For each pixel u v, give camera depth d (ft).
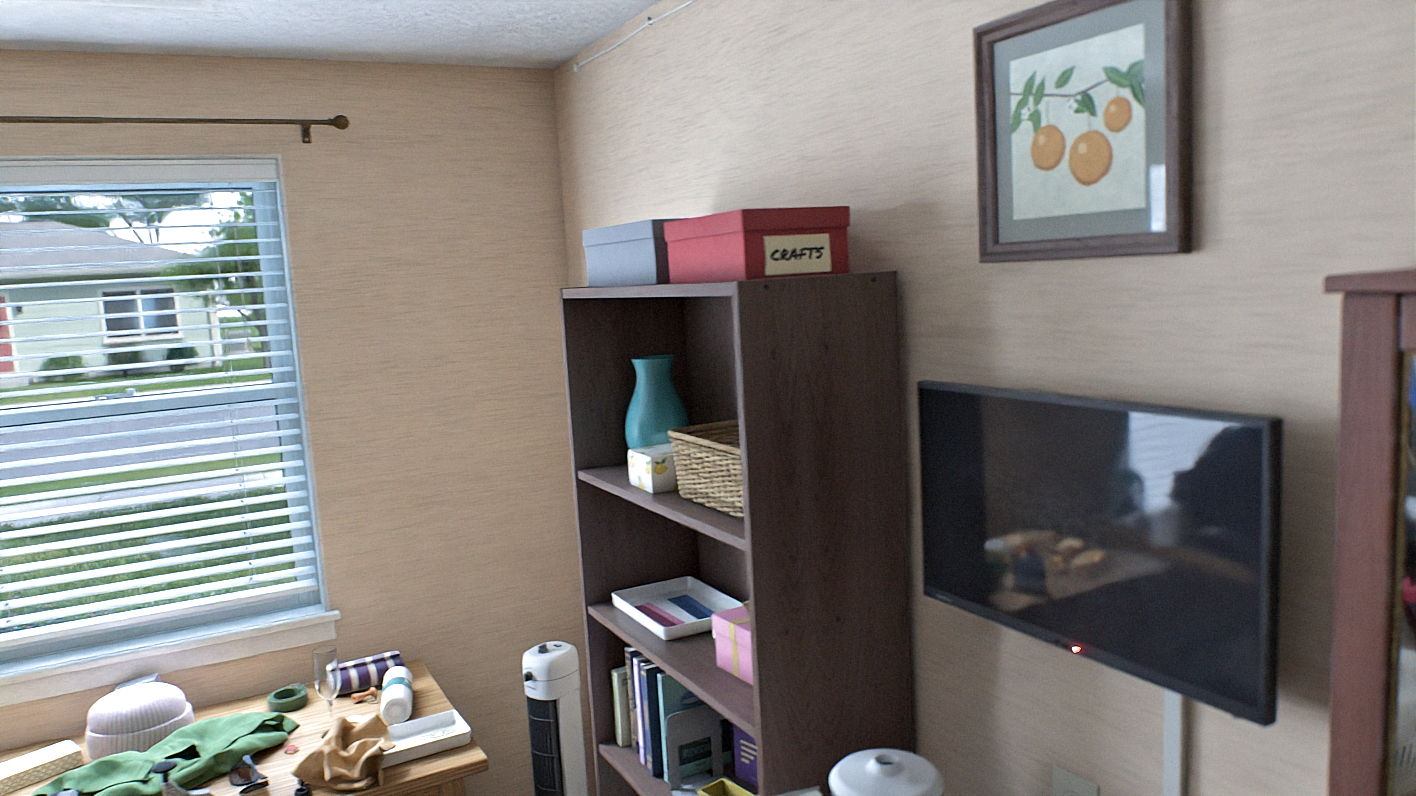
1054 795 4.678
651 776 6.871
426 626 9.440
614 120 8.402
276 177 8.481
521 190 9.510
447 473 9.410
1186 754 4.003
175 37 7.547
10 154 7.603
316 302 8.739
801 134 5.971
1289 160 3.380
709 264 5.358
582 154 9.128
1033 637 4.350
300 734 7.838
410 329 9.137
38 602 7.993
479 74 9.230
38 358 7.847
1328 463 3.376
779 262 5.061
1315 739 3.519
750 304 4.808
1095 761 4.451
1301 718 3.558
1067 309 4.318
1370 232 3.172
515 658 9.884
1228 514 3.441
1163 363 3.918
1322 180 3.289
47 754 7.428
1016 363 4.622
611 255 6.508
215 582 8.727
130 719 7.515
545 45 8.592
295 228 8.607
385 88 8.853
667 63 7.422
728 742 6.955
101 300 8.016
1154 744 4.152
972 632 5.097
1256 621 3.388
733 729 6.763
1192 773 3.998
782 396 4.938
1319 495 3.416
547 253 9.684
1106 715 4.367
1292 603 3.545
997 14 4.483
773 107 6.209
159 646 8.309
